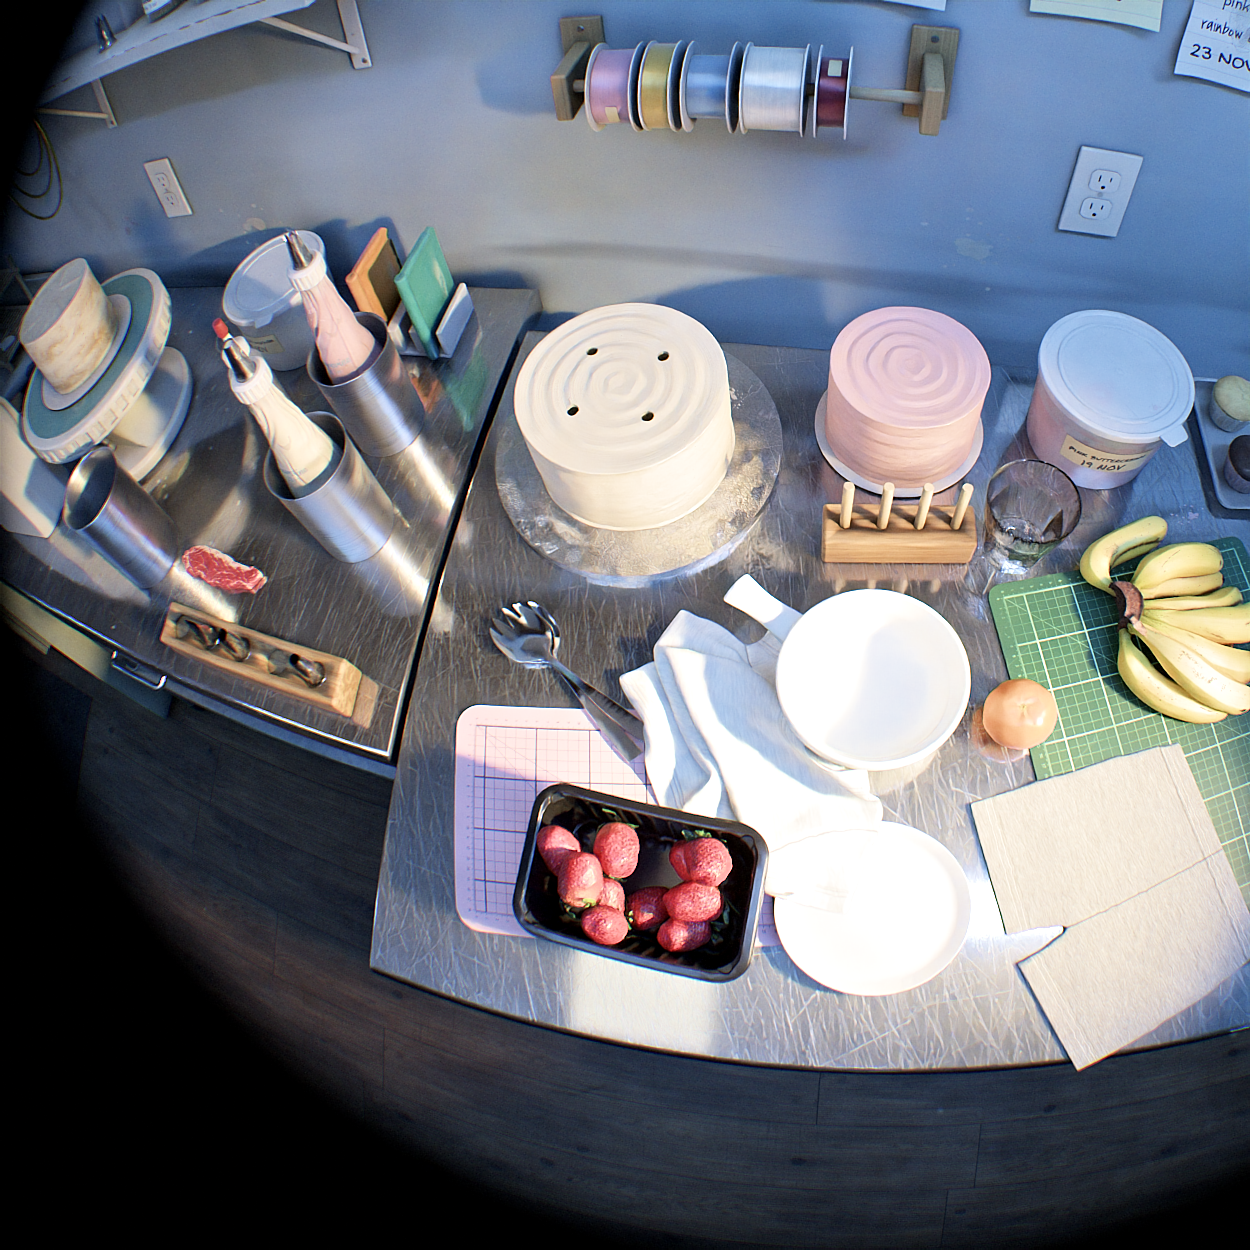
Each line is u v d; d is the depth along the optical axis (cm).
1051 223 86.4
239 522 72.1
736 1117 101.4
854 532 73.6
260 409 54.9
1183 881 56.8
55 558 63.5
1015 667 70.1
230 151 77.3
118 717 126.7
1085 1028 48.8
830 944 53.8
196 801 120.8
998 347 103.7
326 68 69.5
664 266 95.3
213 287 94.7
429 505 76.3
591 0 66.2
